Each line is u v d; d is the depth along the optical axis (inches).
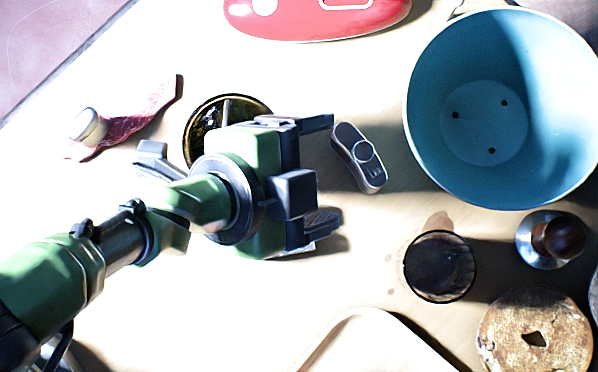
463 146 40.84
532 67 39.83
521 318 39.15
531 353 38.98
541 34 38.17
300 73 41.84
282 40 41.20
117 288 41.08
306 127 32.00
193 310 40.77
